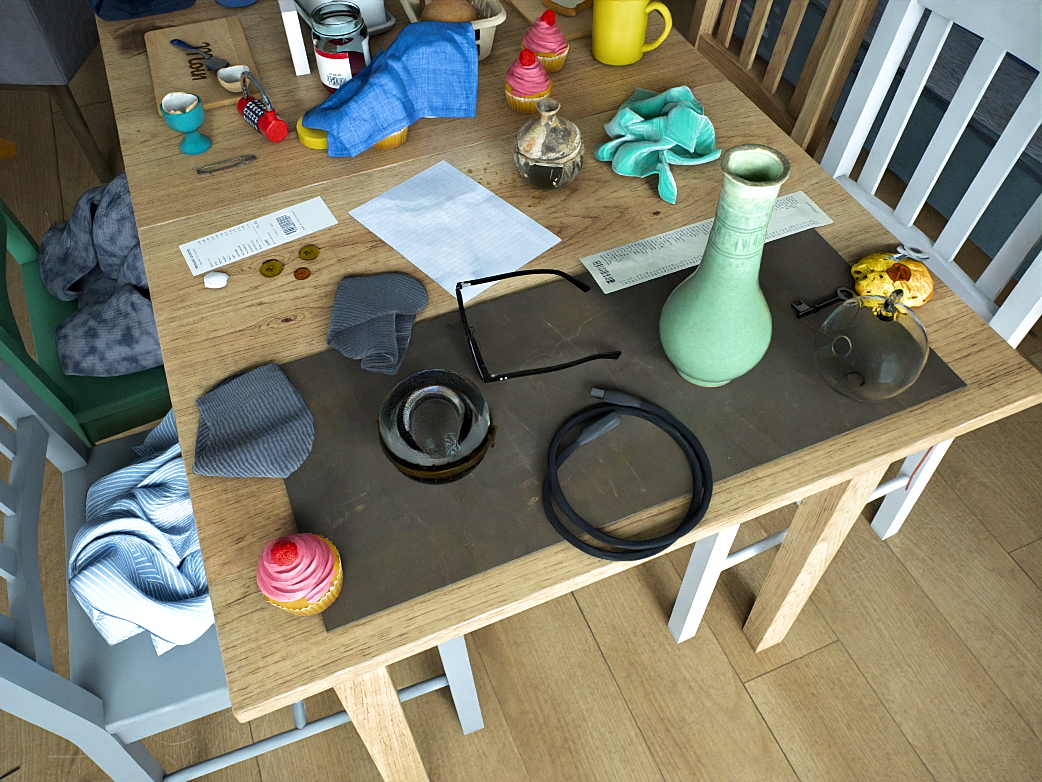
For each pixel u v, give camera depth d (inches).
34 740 52.31
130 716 35.64
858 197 49.92
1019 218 71.57
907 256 34.51
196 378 32.29
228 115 43.50
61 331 46.31
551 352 32.78
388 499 28.62
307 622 26.02
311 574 24.87
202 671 36.83
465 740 52.08
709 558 46.68
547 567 27.13
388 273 35.61
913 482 54.09
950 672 54.50
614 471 29.26
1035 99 39.32
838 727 52.38
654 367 32.25
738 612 57.22
